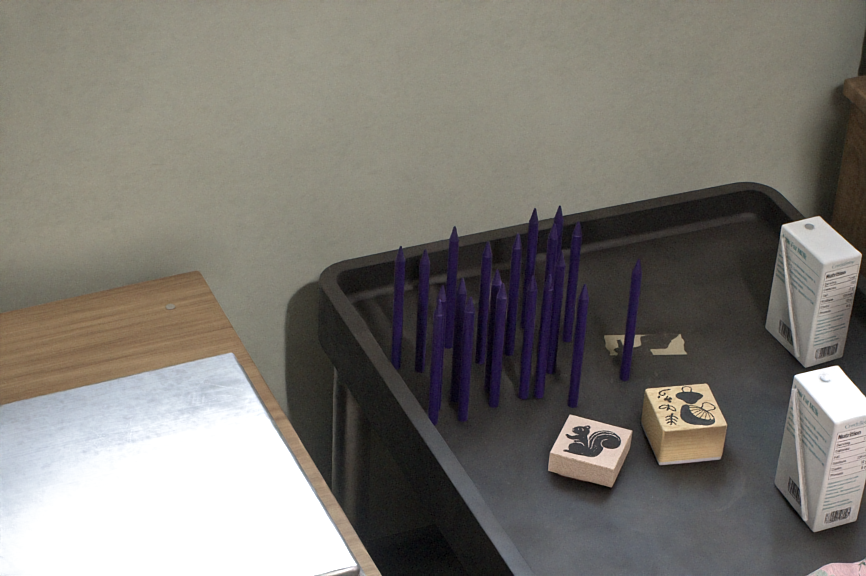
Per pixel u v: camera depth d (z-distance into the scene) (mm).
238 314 1816
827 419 1486
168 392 1428
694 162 1921
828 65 1912
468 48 1738
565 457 1562
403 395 1600
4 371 1619
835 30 1888
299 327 1854
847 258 1641
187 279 1722
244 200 1743
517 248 1626
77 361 1632
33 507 1332
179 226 1732
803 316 1680
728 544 1531
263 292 1813
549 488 1571
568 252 1809
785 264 1674
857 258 1646
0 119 1596
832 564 1495
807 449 1522
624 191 1909
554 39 1768
